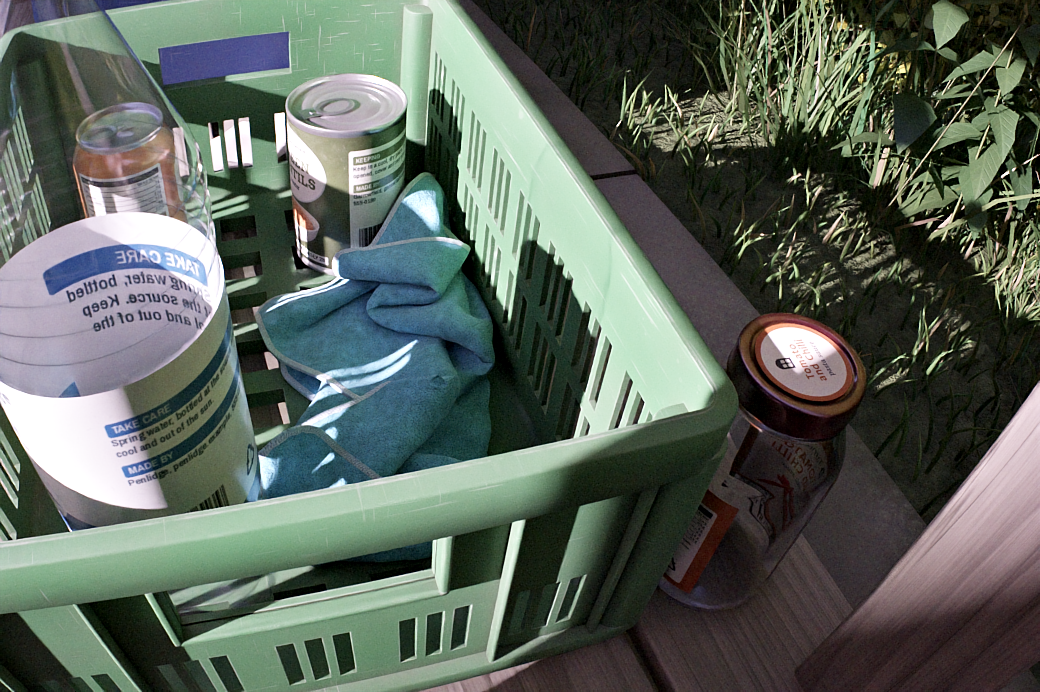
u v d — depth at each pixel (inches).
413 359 17.54
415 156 23.10
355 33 20.38
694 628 14.93
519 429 17.56
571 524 10.89
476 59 17.28
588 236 13.27
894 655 11.50
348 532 8.74
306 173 18.56
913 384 25.86
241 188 22.50
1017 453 8.82
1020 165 28.29
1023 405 8.68
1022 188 28.72
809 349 12.29
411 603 11.07
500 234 17.65
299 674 12.97
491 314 19.25
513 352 18.10
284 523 8.28
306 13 19.48
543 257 15.39
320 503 8.50
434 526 9.23
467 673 13.06
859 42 33.72
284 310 18.53
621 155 34.02
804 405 11.38
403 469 15.51
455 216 21.30
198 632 9.57
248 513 8.28
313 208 19.18
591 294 13.53
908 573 11.03
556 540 11.09
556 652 13.69
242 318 19.71
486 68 16.74
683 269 28.89
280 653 13.20
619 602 13.14
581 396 14.67
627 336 12.48
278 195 22.77
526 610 12.72
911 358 27.07
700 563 13.94
